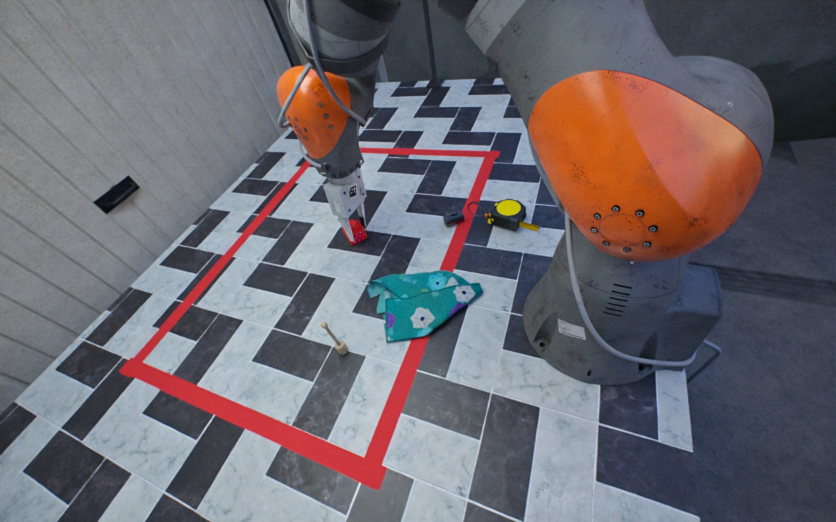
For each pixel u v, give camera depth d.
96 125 1.216
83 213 1.223
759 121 0.287
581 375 0.570
